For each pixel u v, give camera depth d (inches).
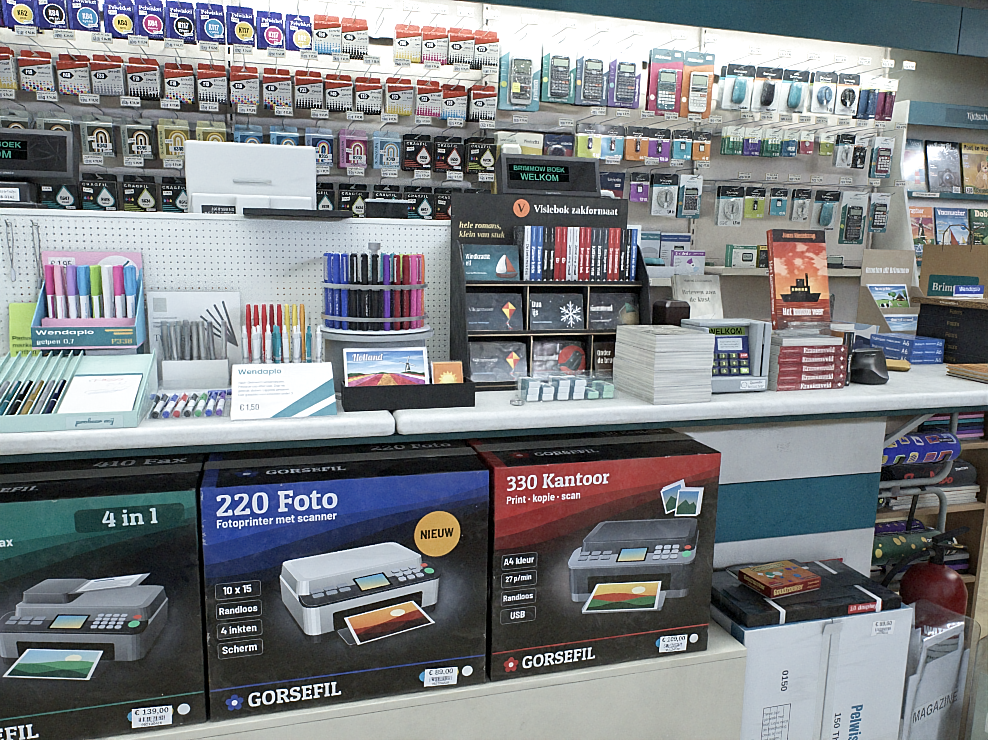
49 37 111.65
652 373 56.73
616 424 56.44
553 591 58.00
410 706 55.84
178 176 117.72
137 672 50.46
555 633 58.68
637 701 61.30
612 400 58.10
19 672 48.35
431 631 55.76
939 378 71.17
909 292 97.32
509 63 122.99
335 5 121.58
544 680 58.59
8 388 48.49
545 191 66.97
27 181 56.77
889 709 70.05
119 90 107.38
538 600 57.78
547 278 63.70
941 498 90.63
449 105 122.07
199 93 110.75
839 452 76.11
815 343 63.68
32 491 48.55
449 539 54.95
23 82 104.96
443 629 56.00
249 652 52.34
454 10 126.73
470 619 56.44
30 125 105.85
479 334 61.03
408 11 124.76
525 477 55.77
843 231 146.66
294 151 65.27
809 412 60.54
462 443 61.92
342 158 117.04
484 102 122.10
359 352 54.79
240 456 57.01
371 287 54.54
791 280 64.46
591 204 67.08
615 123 137.68
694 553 61.05
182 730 51.56
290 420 49.76
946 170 159.60
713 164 144.36
